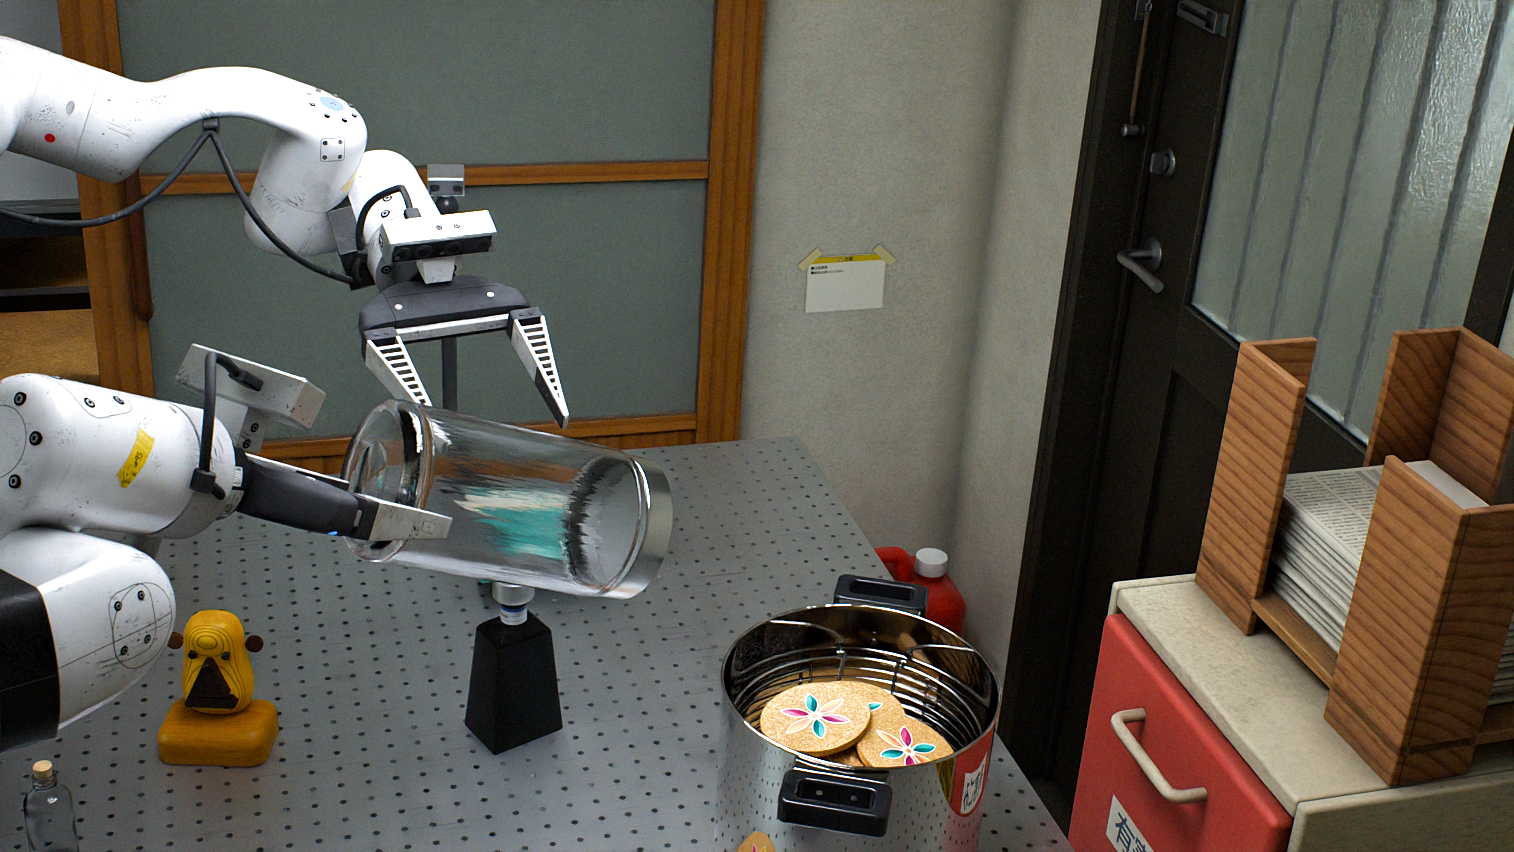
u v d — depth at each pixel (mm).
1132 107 2517
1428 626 1395
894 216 2912
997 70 2851
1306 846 1442
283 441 2730
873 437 3089
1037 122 2758
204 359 1033
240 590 1933
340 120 1418
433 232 1385
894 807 1423
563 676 1829
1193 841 1578
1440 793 1463
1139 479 2676
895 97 2819
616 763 1704
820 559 2078
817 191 2851
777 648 1609
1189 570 2570
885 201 2895
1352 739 1504
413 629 1888
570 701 1790
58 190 2736
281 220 1442
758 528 2134
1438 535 1375
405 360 1350
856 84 2790
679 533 2111
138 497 924
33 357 4297
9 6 2602
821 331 2966
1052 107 2703
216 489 963
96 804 1599
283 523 1017
